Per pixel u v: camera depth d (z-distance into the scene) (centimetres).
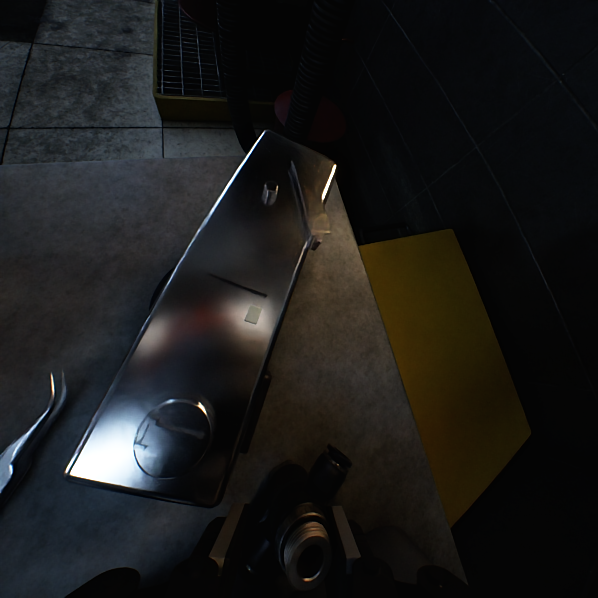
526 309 49.5
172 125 106.8
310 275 15.2
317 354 13.6
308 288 14.8
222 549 5.9
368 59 82.8
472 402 44.5
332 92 111.0
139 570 7.5
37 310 9.1
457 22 51.0
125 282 11.0
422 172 71.1
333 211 17.7
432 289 50.9
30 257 9.7
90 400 8.9
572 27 33.8
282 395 12.0
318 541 6.6
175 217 13.1
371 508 11.4
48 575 6.5
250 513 9.5
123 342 10.1
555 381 45.3
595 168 35.3
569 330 42.2
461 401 43.6
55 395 7.9
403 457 13.1
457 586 5.0
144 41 117.9
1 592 6.0
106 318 10.2
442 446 38.8
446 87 57.7
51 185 11.0
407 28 64.3
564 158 39.0
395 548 9.5
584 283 39.1
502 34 43.3
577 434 42.1
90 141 89.0
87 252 10.7
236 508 8.0
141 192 12.8
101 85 99.2
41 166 11.1
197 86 105.7
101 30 109.5
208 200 14.3
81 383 8.9
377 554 9.4
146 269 11.6
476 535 35.4
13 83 83.5
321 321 14.4
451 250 57.9
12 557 6.4
